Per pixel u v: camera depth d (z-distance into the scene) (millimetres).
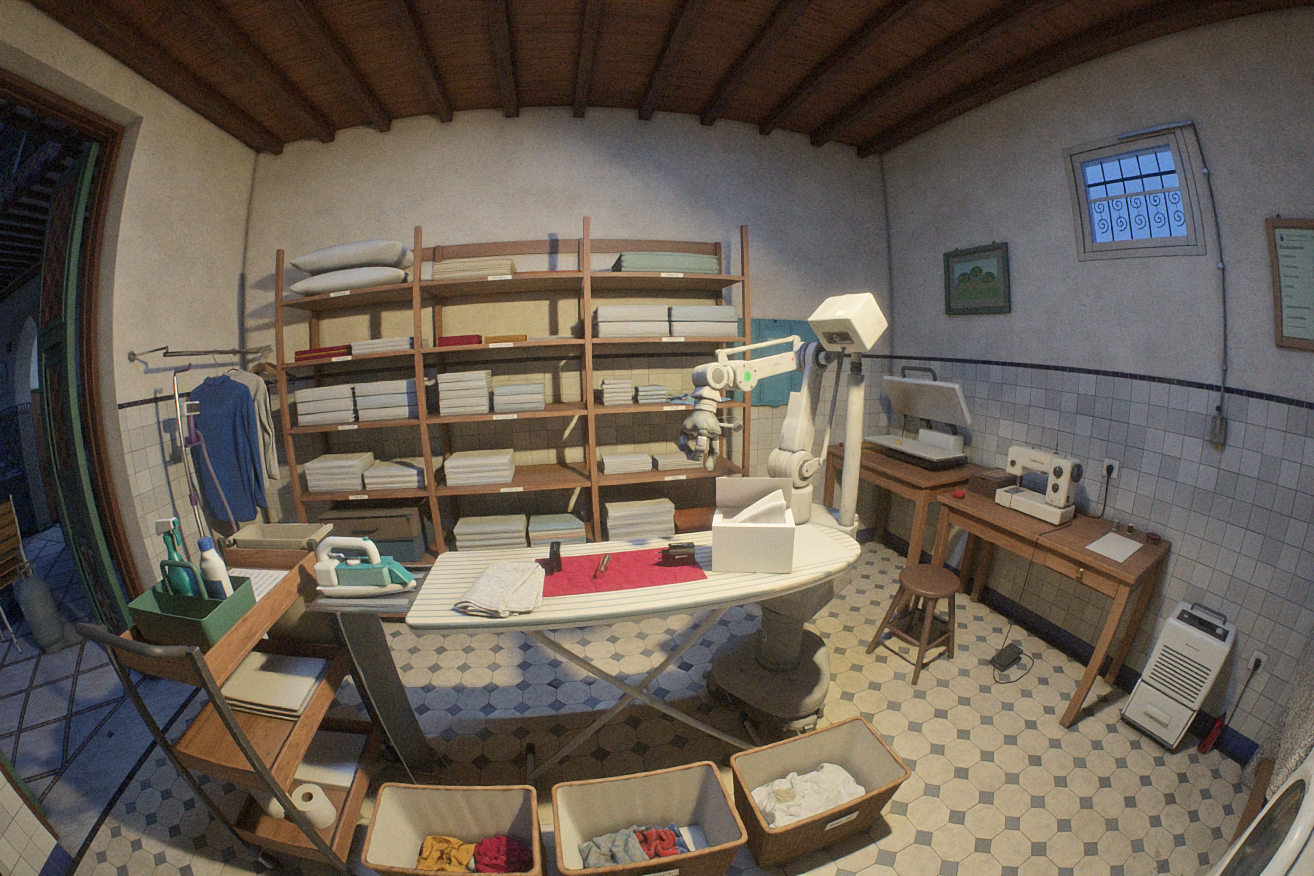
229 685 747
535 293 2357
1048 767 919
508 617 868
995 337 2030
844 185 2647
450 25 1256
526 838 929
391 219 2076
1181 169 732
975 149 1850
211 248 1514
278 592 798
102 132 536
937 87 1654
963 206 2067
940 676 1601
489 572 1003
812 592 1254
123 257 867
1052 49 973
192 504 1237
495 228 2235
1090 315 1413
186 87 792
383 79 1517
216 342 1681
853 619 2172
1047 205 1508
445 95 1803
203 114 1094
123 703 784
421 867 733
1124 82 806
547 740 1423
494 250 2246
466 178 2135
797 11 1228
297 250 1951
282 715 764
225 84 989
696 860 752
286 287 1975
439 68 1564
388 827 737
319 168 1878
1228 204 566
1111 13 568
